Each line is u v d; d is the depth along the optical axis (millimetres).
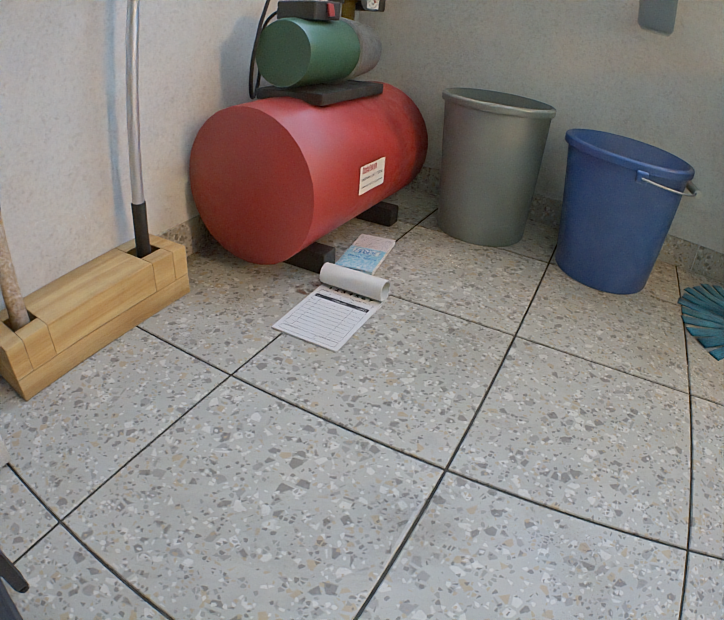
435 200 1248
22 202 549
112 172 683
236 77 857
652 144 970
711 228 978
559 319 813
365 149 835
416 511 480
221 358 662
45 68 504
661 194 773
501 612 381
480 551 440
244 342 697
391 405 614
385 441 562
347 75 859
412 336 742
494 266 959
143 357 645
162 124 742
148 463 493
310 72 737
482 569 422
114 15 567
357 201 865
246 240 825
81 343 607
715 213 959
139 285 685
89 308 607
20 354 512
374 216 1081
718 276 1010
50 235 611
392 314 788
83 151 618
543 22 957
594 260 885
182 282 771
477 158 935
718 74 818
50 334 553
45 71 506
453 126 943
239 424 562
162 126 744
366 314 772
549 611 380
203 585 381
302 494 487
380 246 969
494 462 542
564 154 1082
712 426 596
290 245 785
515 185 957
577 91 999
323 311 771
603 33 907
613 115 985
